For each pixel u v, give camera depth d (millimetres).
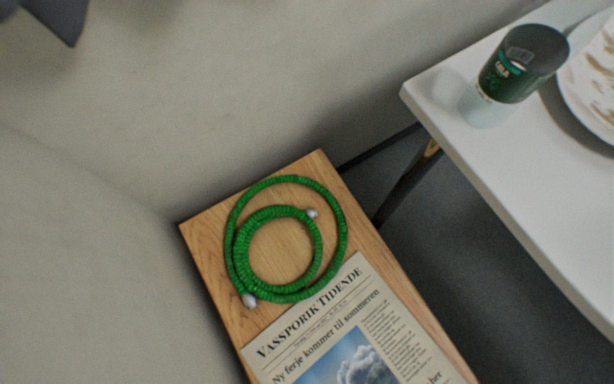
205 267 659
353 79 705
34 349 261
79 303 326
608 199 413
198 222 690
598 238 398
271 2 432
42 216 346
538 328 1039
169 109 492
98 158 499
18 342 254
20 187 342
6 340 249
